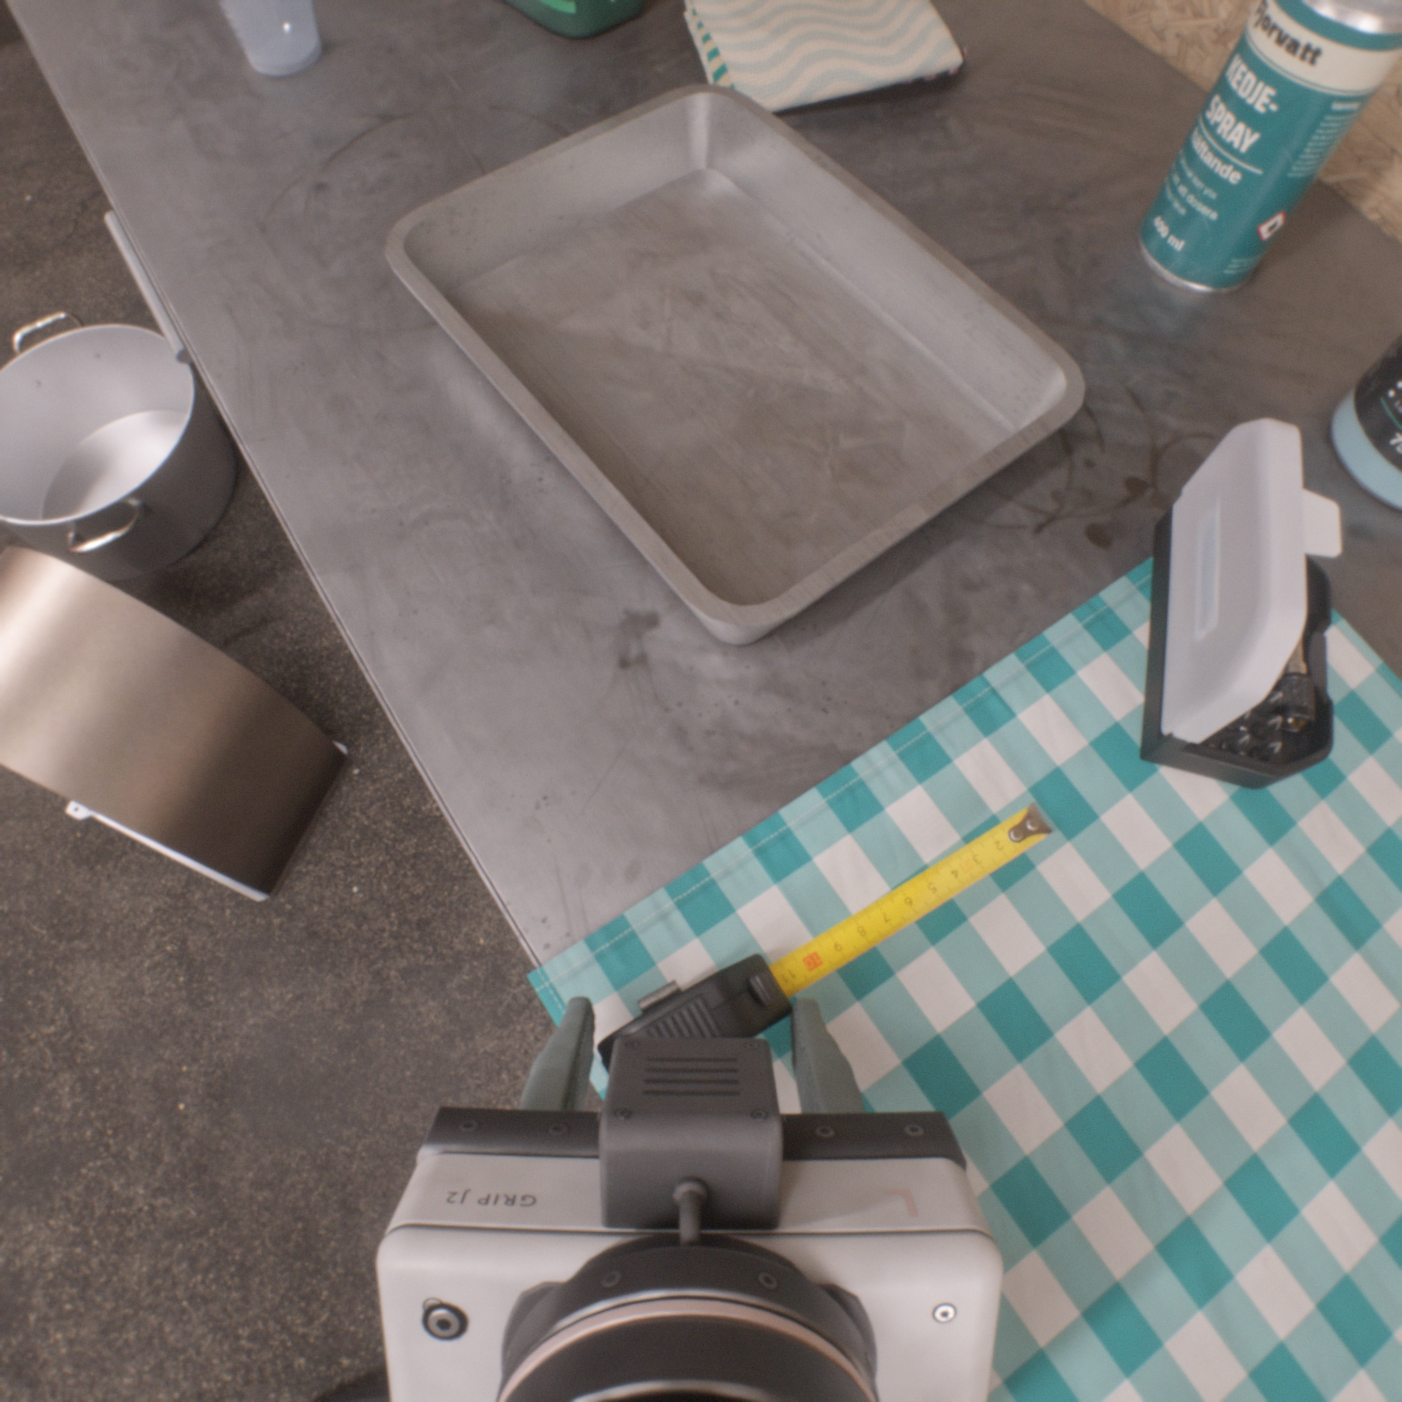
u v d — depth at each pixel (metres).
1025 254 0.451
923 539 0.382
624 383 0.406
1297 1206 0.284
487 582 0.370
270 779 1.077
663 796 0.338
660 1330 0.123
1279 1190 0.286
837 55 0.475
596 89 0.495
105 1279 0.998
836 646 0.362
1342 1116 0.296
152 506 1.252
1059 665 0.360
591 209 0.440
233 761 1.008
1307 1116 0.296
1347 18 0.315
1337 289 0.452
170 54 0.509
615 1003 0.308
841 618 0.367
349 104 0.489
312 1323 0.991
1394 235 0.472
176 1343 0.976
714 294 0.428
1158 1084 0.300
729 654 0.360
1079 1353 0.268
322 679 1.304
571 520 0.382
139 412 1.478
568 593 0.369
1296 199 0.393
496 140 0.477
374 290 0.432
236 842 1.052
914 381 0.410
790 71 0.472
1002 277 0.444
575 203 0.432
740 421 0.399
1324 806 0.340
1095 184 0.475
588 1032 0.262
